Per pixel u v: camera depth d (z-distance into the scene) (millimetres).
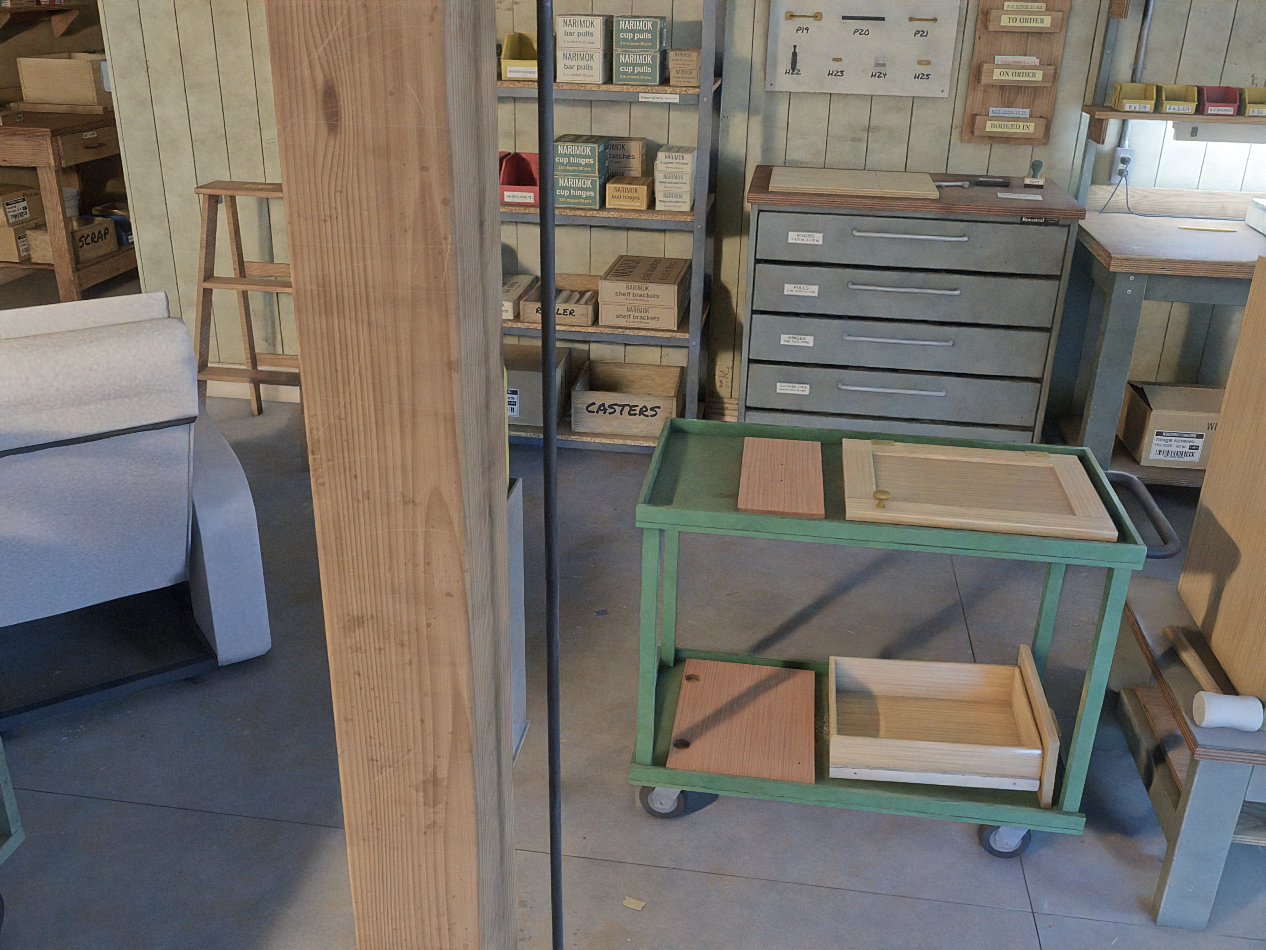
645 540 2060
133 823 2327
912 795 2189
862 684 2517
